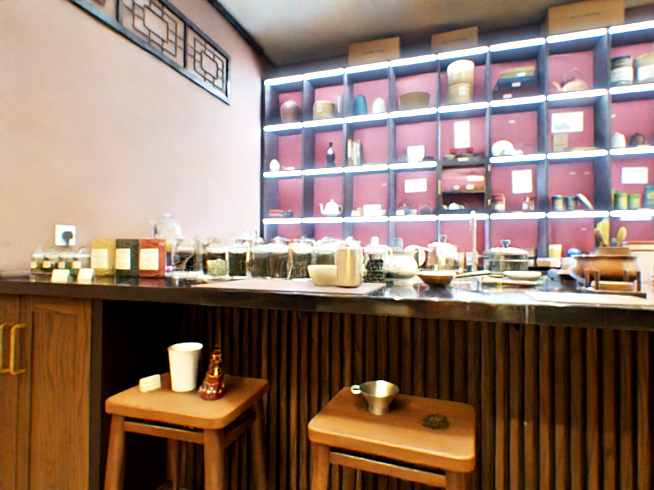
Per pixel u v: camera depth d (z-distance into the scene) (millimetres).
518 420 1004
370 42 3076
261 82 3369
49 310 1125
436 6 2749
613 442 936
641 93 2583
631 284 833
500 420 1017
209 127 2656
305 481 1190
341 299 798
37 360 1145
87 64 1769
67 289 1049
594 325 653
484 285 1057
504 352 1032
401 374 1119
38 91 1560
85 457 1069
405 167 3043
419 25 2980
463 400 1063
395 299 762
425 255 3154
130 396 952
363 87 3352
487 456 1026
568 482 979
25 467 1144
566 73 2714
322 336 1183
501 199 2756
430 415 812
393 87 3166
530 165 2918
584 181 2802
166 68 2257
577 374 963
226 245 2856
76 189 1717
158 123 2196
